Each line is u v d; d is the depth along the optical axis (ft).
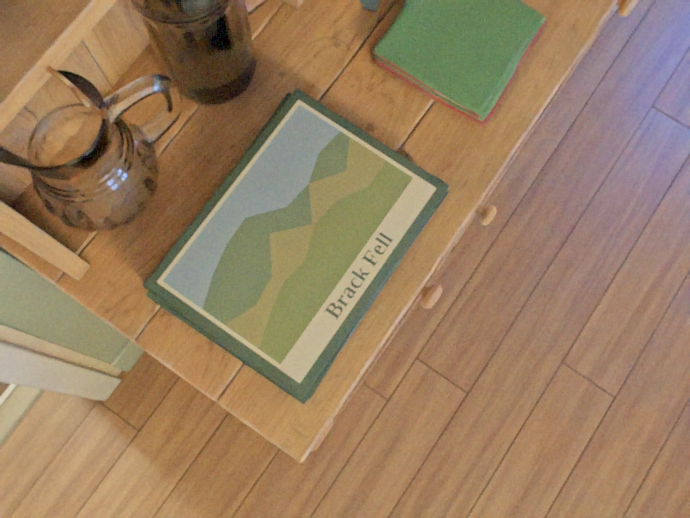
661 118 6.197
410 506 5.393
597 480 5.449
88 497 5.392
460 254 5.879
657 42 6.375
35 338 4.020
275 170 2.723
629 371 5.653
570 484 5.441
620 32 6.397
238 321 2.579
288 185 2.708
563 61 3.033
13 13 1.589
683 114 6.203
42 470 5.438
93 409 5.552
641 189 6.034
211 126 2.948
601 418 5.566
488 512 5.388
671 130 6.170
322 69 3.015
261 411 2.666
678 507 5.404
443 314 5.755
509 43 2.952
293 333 2.570
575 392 5.614
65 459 5.458
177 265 2.629
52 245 2.446
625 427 5.548
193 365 2.706
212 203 2.689
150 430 5.518
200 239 2.654
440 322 5.742
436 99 2.982
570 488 5.433
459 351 5.682
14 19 1.585
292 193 2.701
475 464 5.472
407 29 2.963
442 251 2.824
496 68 2.924
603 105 6.219
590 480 5.449
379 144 2.752
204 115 2.960
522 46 2.946
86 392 5.085
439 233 2.841
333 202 2.693
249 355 2.549
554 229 5.938
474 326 5.733
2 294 3.402
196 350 2.720
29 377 4.133
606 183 6.045
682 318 5.763
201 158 2.913
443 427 5.540
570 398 5.602
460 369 5.647
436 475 5.450
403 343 5.695
